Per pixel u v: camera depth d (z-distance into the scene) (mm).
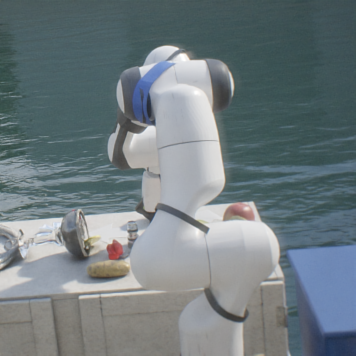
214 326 1476
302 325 2257
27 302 1953
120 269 1997
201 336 1485
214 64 1610
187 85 1584
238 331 1499
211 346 1485
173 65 1621
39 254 2191
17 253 2183
